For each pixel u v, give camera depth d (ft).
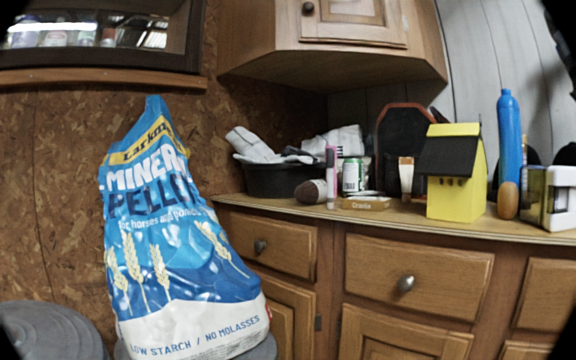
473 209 1.397
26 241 1.680
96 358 1.153
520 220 1.306
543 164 2.186
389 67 2.897
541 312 0.903
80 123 2.060
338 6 2.227
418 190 2.414
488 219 1.442
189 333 1.502
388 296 1.664
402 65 2.778
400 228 1.581
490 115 2.660
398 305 1.617
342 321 1.937
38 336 1.065
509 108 1.425
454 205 1.469
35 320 1.226
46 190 1.851
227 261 1.986
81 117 2.061
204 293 1.698
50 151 1.864
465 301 1.283
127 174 1.989
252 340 1.789
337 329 2.047
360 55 2.598
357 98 4.036
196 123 2.938
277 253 2.395
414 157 2.400
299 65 2.985
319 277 2.165
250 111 3.430
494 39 2.411
